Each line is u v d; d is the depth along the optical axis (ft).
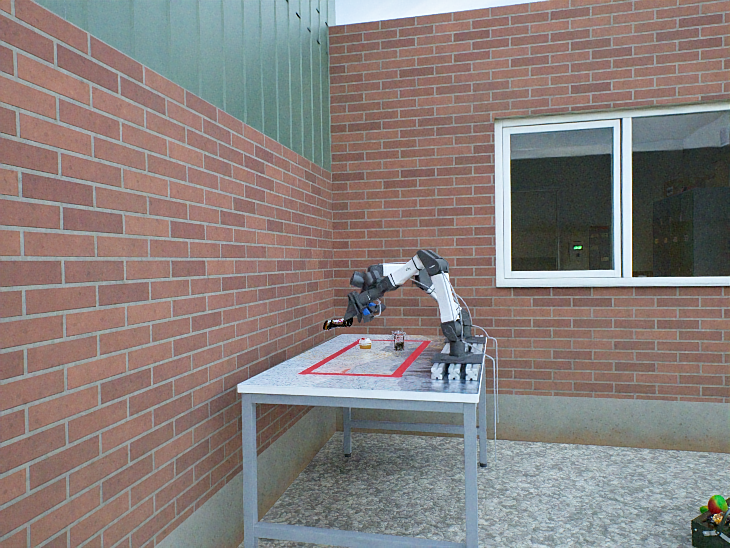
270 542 7.715
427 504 8.811
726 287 10.871
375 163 12.315
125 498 5.257
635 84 11.139
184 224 6.334
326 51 12.373
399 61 12.149
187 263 6.386
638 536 7.747
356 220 12.438
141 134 5.567
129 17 5.456
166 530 5.921
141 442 5.503
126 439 5.276
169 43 6.117
